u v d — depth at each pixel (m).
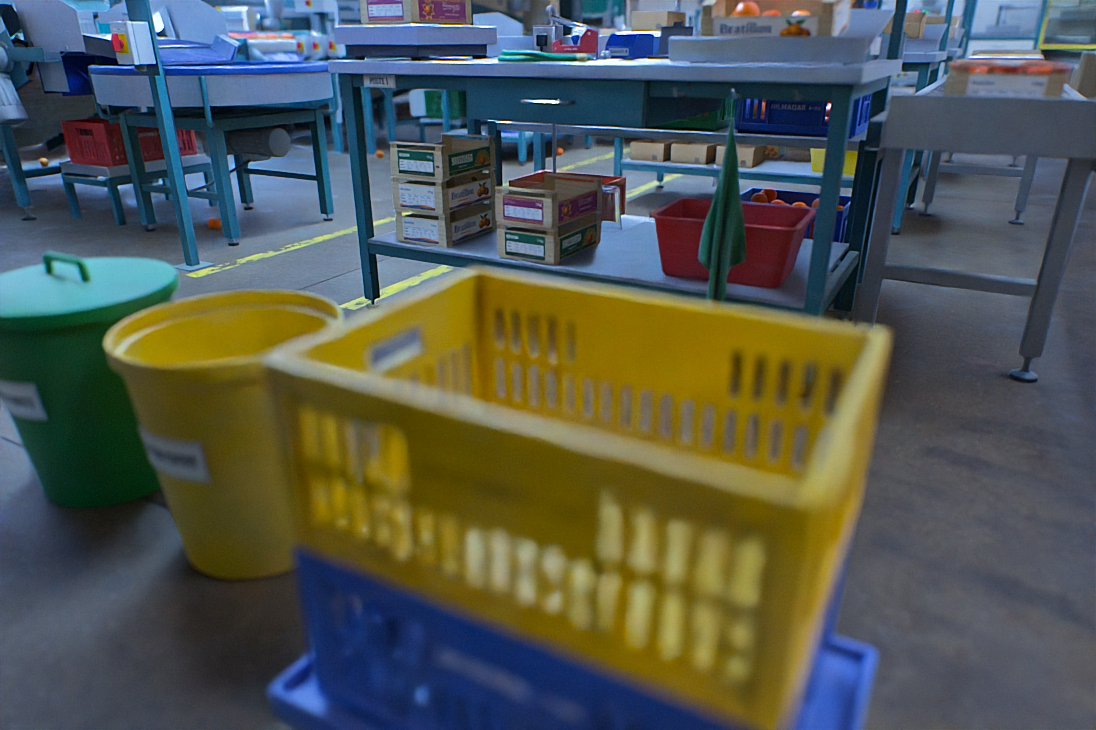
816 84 1.693
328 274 3.015
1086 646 1.152
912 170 3.893
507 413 1.020
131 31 2.674
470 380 0.999
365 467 0.689
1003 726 1.018
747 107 2.656
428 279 2.948
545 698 0.681
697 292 2.008
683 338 0.853
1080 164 1.825
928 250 3.334
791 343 0.794
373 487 0.694
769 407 0.832
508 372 0.994
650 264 2.213
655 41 2.520
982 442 1.738
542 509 0.601
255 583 1.292
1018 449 1.708
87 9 6.816
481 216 2.524
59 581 1.298
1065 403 1.924
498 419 0.581
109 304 1.348
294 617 1.215
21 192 3.904
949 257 3.225
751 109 2.554
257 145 3.499
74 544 1.394
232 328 1.425
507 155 6.179
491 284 0.957
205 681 1.093
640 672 0.600
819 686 0.884
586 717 0.663
